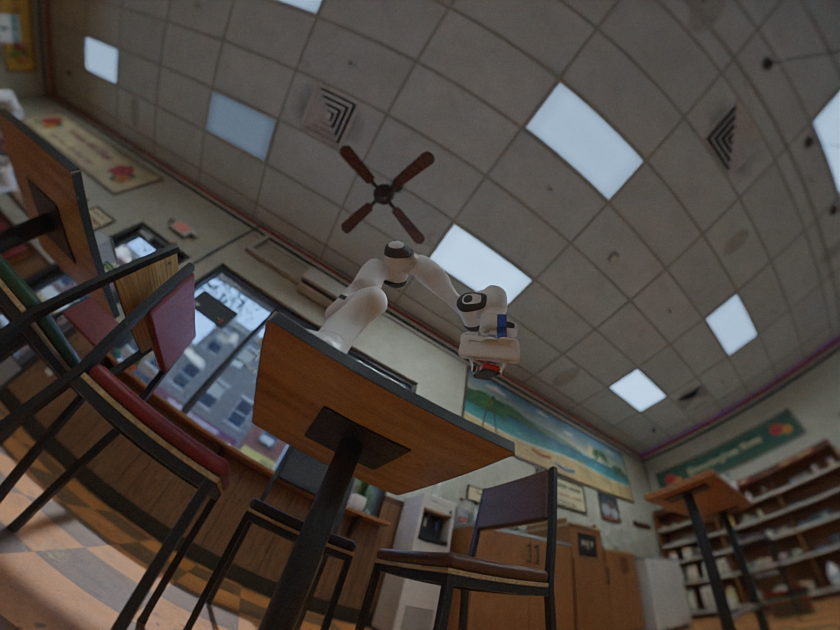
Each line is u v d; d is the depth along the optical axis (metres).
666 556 2.825
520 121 2.171
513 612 1.239
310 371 0.607
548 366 3.831
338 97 2.404
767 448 2.487
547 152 2.277
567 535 1.939
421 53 1.973
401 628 1.096
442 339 3.842
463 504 2.283
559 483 3.030
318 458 0.976
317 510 0.580
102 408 0.349
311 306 3.007
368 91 2.276
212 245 2.754
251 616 0.705
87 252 0.608
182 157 3.047
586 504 2.996
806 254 1.762
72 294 0.387
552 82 1.883
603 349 3.427
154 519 1.078
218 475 0.426
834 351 2.006
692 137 1.728
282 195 3.159
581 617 1.333
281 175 2.997
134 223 2.270
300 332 0.557
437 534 1.753
